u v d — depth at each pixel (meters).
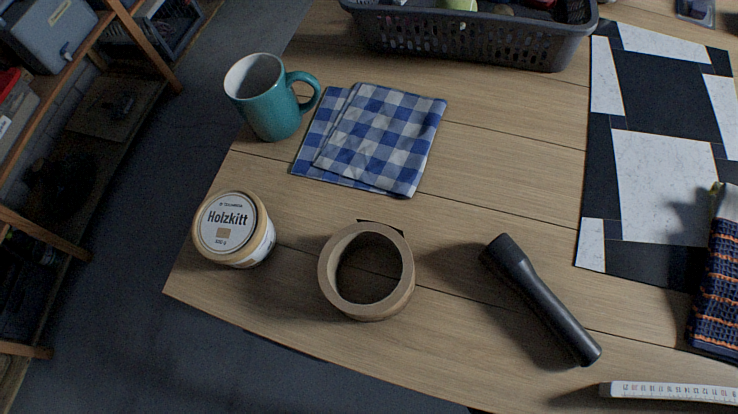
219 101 1.675
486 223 0.446
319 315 0.435
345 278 0.448
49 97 1.130
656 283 0.379
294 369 1.163
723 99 0.451
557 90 0.504
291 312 0.442
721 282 0.335
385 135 0.513
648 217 0.410
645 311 0.372
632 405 0.335
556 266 0.412
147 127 1.699
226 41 1.845
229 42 1.836
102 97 1.672
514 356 0.382
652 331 0.361
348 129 0.526
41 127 1.545
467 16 0.452
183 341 1.255
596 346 0.347
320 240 0.472
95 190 1.454
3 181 1.026
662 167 0.431
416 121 0.512
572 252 0.415
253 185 0.521
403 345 0.407
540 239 0.428
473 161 0.481
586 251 0.410
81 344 1.308
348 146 0.515
